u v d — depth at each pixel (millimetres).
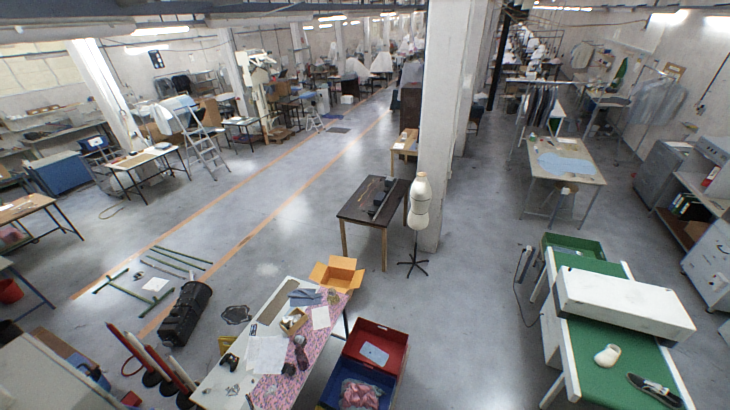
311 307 2499
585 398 1935
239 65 7572
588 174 4114
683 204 4086
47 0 1371
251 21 2500
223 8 2244
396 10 5943
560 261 2939
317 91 9958
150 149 6176
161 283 4007
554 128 7723
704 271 3207
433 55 2772
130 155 5914
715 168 3580
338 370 2424
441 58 2758
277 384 1984
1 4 1249
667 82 5048
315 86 9933
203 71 11422
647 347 2166
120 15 1646
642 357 2108
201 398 1942
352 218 3570
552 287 2636
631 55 7440
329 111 10769
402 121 6268
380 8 5110
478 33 5395
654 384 1890
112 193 6068
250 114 8959
